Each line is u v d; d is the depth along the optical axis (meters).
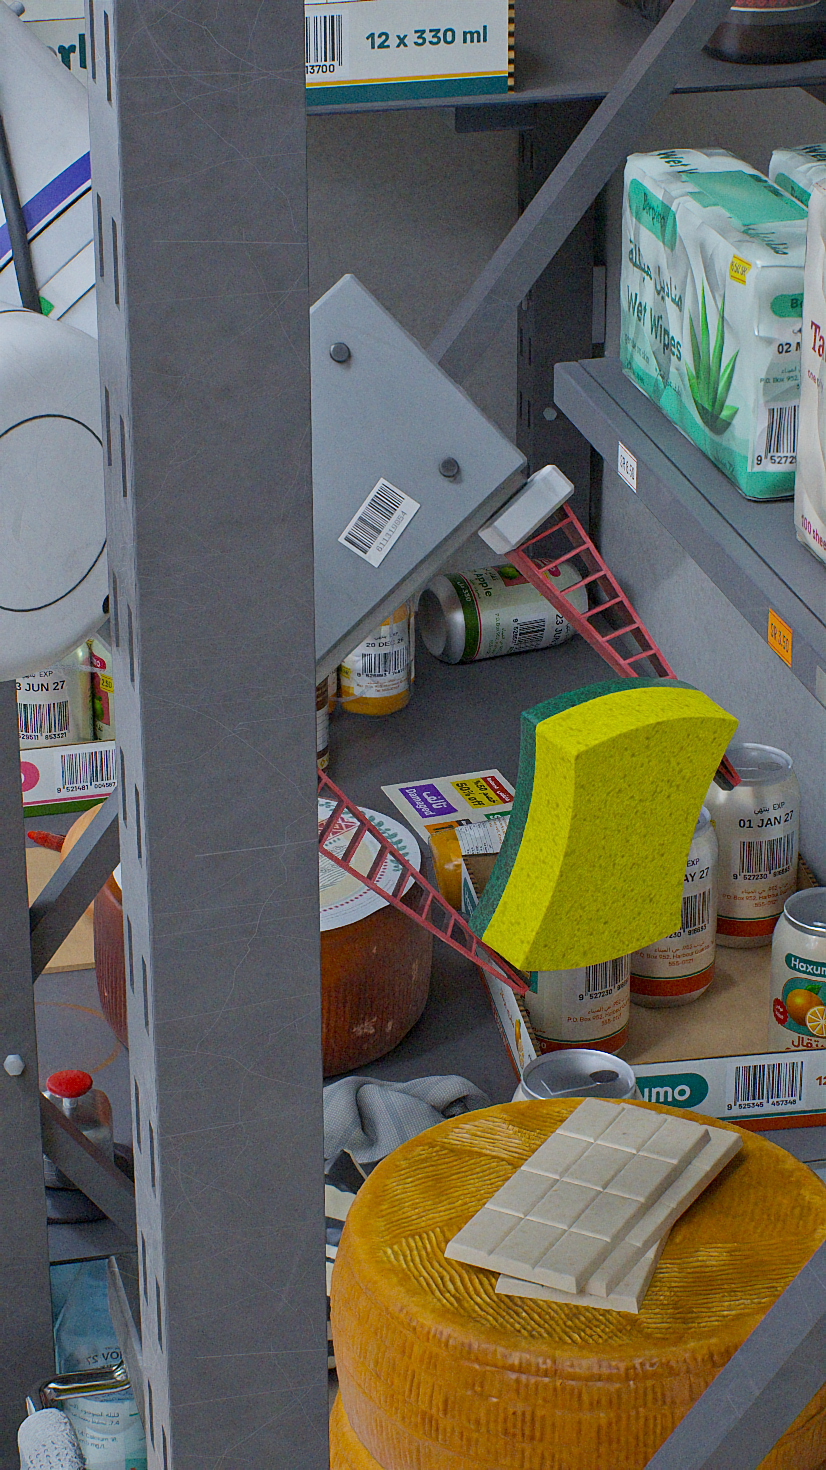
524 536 1.079
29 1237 1.712
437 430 1.067
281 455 0.838
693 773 1.067
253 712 0.864
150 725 0.858
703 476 1.436
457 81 1.588
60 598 0.909
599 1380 1.305
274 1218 0.925
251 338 0.824
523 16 1.752
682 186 1.463
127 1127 1.906
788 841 2.069
